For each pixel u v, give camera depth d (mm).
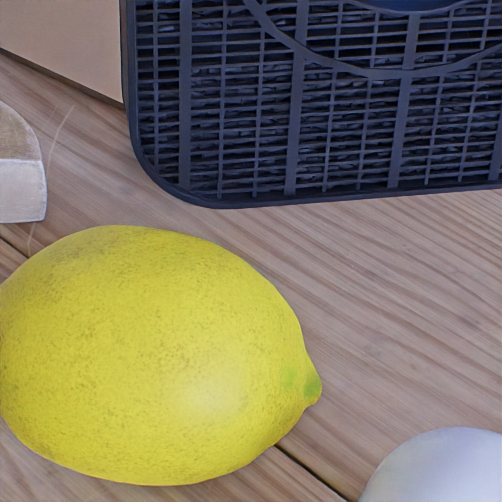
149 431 346
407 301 459
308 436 406
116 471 358
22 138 481
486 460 321
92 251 361
